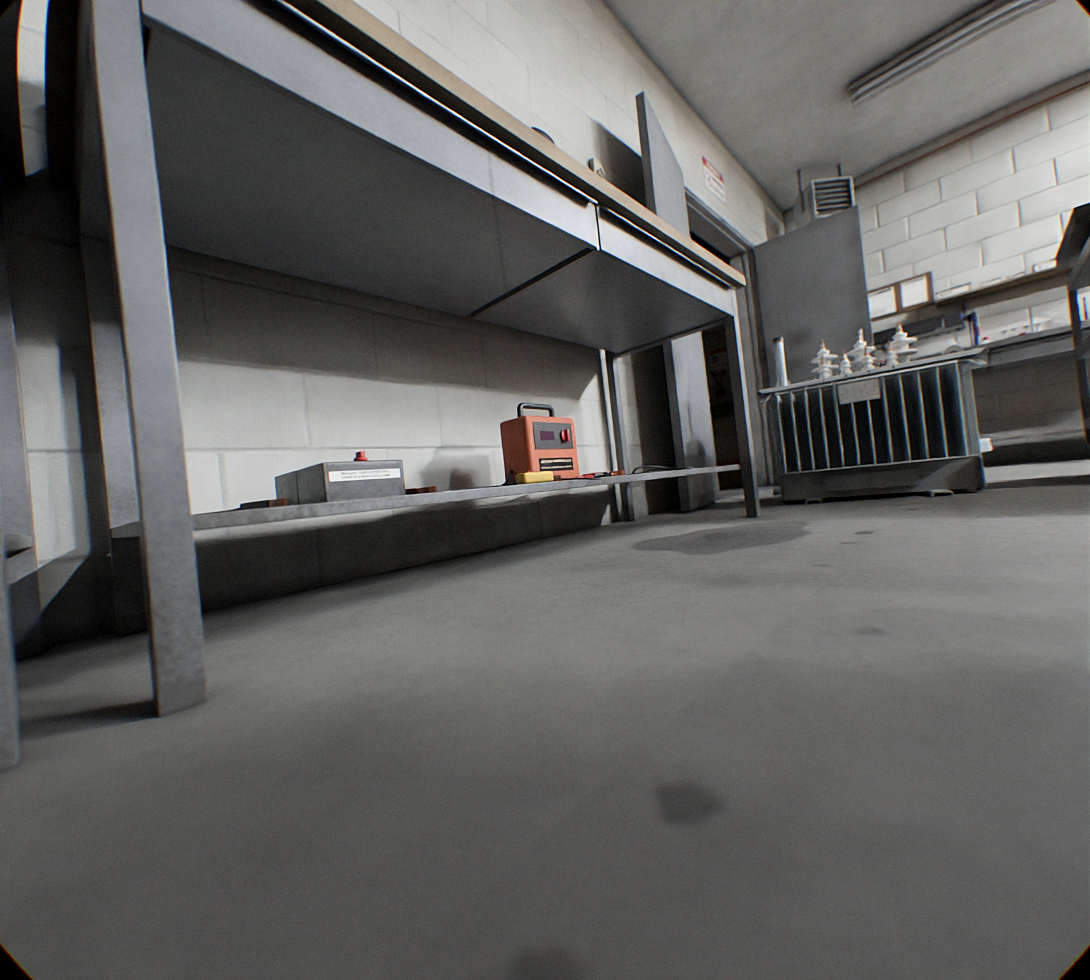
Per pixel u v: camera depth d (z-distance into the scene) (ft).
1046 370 11.423
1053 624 1.509
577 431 6.469
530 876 0.732
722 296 5.347
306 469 2.656
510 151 2.899
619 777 0.951
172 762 1.213
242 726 1.374
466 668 1.651
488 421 5.320
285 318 3.827
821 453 6.609
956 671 1.255
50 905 0.785
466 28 5.611
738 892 0.670
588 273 4.058
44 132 2.922
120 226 1.551
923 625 1.600
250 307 3.644
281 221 2.884
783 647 1.533
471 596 2.844
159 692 1.514
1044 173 11.282
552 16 6.904
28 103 2.878
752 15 8.547
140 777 1.160
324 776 1.067
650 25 8.490
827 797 0.837
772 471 12.720
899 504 5.276
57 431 2.831
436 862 0.780
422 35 5.120
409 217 2.981
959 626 1.562
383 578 3.912
